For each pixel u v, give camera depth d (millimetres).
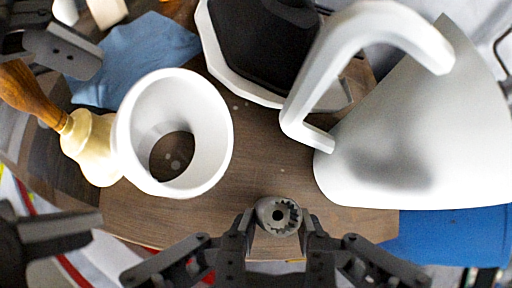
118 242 465
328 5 318
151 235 119
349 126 115
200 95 89
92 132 90
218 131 97
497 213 71
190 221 132
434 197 55
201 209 138
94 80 132
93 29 173
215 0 171
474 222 115
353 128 108
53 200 88
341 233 155
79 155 82
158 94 85
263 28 113
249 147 166
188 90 86
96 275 517
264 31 114
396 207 90
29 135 88
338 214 162
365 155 93
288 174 165
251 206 148
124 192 124
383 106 78
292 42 111
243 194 151
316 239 83
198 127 107
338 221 159
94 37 168
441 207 56
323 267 55
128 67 161
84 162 91
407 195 71
